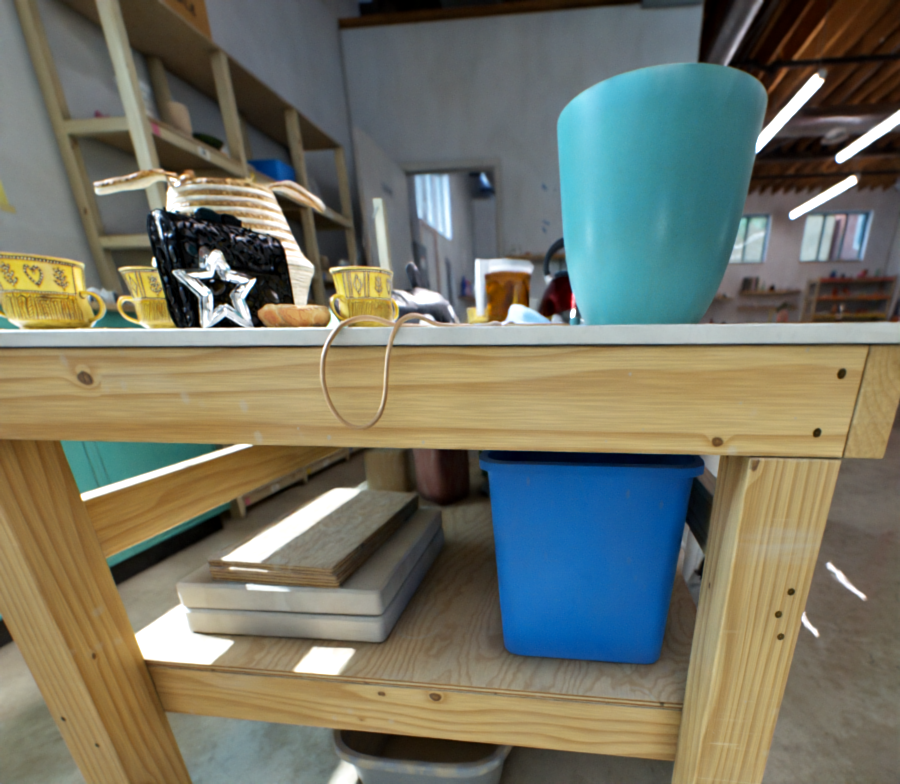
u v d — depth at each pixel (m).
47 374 0.462
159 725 0.745
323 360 0.400
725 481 0.475
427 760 0.972
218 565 0.751
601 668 0.692
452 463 1.348
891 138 6.942
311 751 1.001
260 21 2.850
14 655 1.312
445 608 0.848
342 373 0.426
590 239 0.584
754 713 0.510
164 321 0.628
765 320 10.493
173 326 0.638
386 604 0.753
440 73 3.757
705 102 0.485
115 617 0.668
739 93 0.493
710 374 0.388
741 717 0.514
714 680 0.500
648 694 0.641
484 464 0.594
